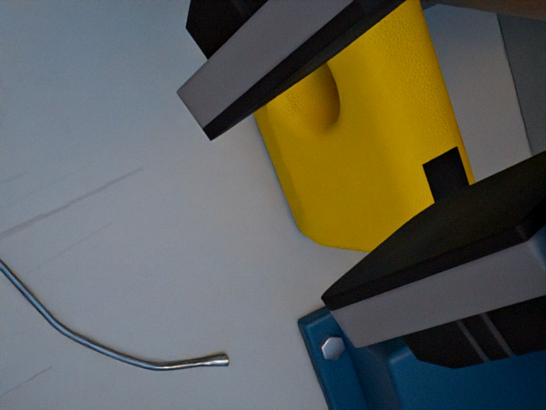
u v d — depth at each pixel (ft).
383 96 1.584
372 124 1.614
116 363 1.921
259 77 0.340
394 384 1.859
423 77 1.594
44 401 1.888
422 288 0.337
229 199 1.922
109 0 1.755
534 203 0.301
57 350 1.873
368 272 0.375
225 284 1.962
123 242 1.869
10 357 1.845
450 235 0.339
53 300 1.848
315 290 2.035
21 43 1.721
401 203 1.664
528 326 0.330
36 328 1.849
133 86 1.806
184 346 1.962
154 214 1.877
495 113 2.084
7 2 1.697
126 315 1.905
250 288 1.983
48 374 1.878
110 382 1.926
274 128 1.790
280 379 2.055
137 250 1.882
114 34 1.772
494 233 0.299
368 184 1.695
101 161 1.818
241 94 0.353
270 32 0.324
